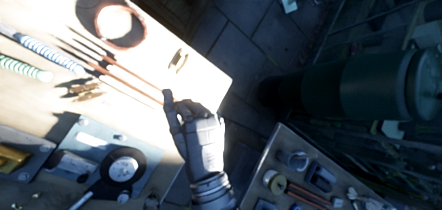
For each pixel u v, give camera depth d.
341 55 1.511
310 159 0.758
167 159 0.428
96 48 0.351
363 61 0.762
